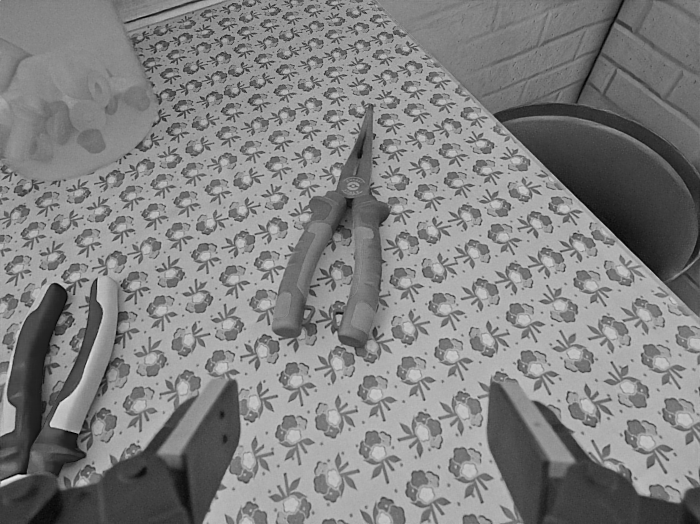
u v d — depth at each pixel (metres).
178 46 0.484
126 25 0.517
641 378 0.260
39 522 0.075
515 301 0.293
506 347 0.277
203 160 0.386
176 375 0.284
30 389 0.270
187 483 0.093
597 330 0.278
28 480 0.080
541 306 0.289
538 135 0.846
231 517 0.239
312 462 0.250
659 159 0.745
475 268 0.308
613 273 0.298
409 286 0.305
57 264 0.339
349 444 0.254
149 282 0.323
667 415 0.249
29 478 0.082
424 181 0.354
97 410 0.276
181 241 0.341
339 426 0.259
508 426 0.109
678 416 0.248
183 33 0.497
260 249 0.331
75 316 0.313
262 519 0.237
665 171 0.735
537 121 0.820
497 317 0.288
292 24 0.489
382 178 0.359
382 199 0.347
